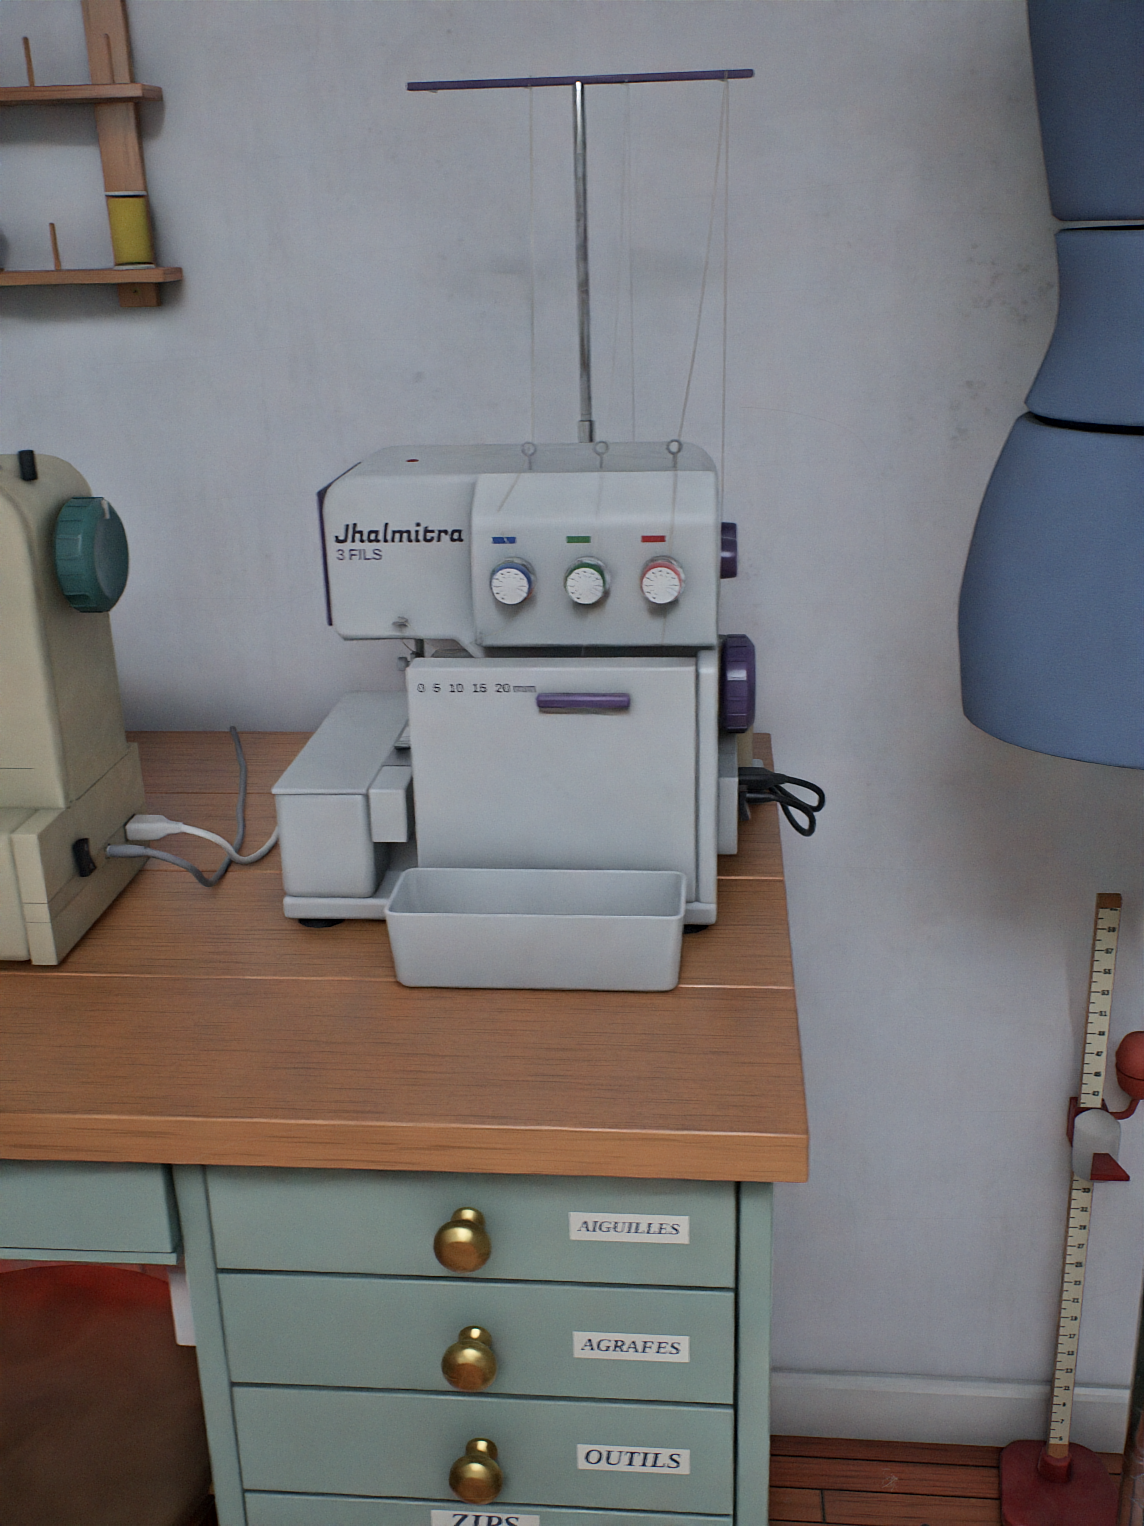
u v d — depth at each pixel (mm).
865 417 1223
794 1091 773
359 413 1260
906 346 1202
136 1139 774
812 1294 1511
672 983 869
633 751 899
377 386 1251
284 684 1346
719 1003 860
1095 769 1303
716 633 916
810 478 1243
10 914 906
